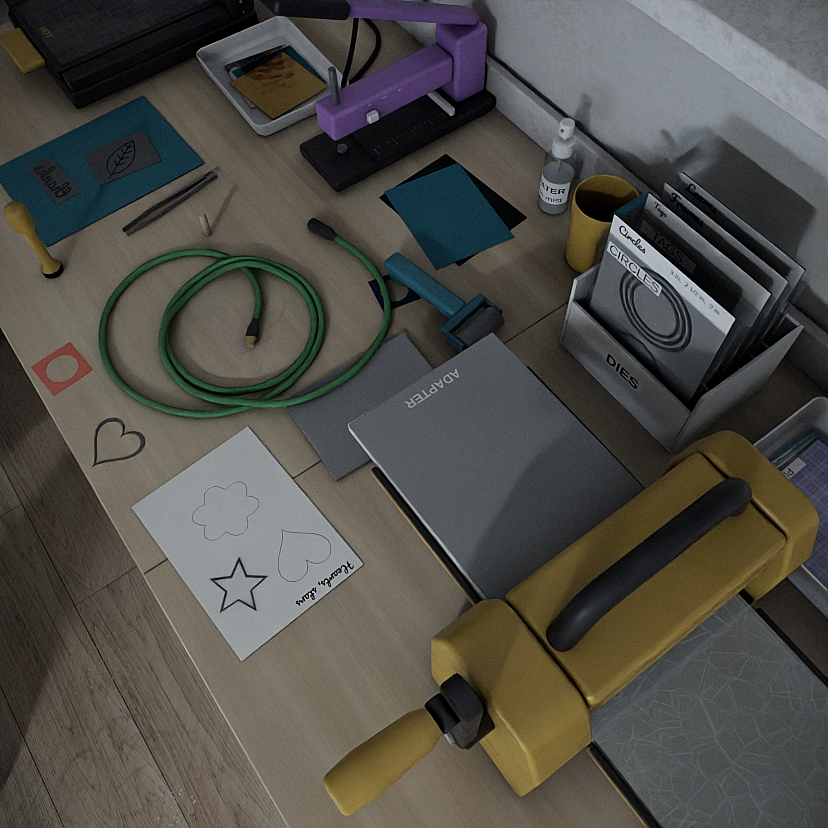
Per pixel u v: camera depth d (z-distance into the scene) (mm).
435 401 674
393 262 817
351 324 813
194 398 776
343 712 631
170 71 1013
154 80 1005
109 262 862
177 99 987
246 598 677
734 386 679
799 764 544
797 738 552
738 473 539
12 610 1598
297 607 672
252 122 931
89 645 1560
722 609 597
